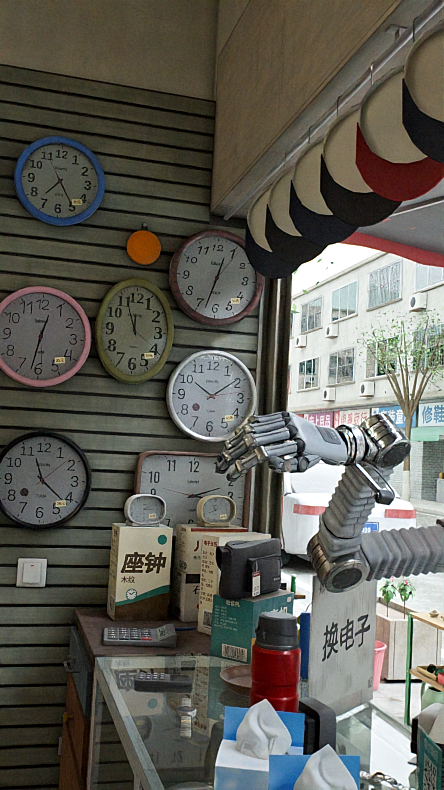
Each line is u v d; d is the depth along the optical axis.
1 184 2.453
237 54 2.436
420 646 5.284
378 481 1.271
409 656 4.027
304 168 1.692
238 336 2.628
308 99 1.784
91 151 2.486
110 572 2.374
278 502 2.587
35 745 2.392
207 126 2.642
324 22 1.721
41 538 2.423
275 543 2.059
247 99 2.286
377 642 5.226
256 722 1.130
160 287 2.569
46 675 2.404
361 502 1.292
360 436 1.198
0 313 2.381
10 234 2.461
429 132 1.170
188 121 2.626
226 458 1.111
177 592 2.384
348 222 1.466
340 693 1.528
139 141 2.587
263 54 2.160
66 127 2.517
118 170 2.554
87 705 1.906
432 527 1.491
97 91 2.550
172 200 2.605
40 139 2.444
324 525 1.359
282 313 2.659
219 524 2.400
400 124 1.355
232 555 1.904
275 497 2.615
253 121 2.208
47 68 2.572
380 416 1.250
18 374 2.388
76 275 2.498
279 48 2.023
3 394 2.419
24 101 2.487
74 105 2.528
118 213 2.545
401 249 3.061
